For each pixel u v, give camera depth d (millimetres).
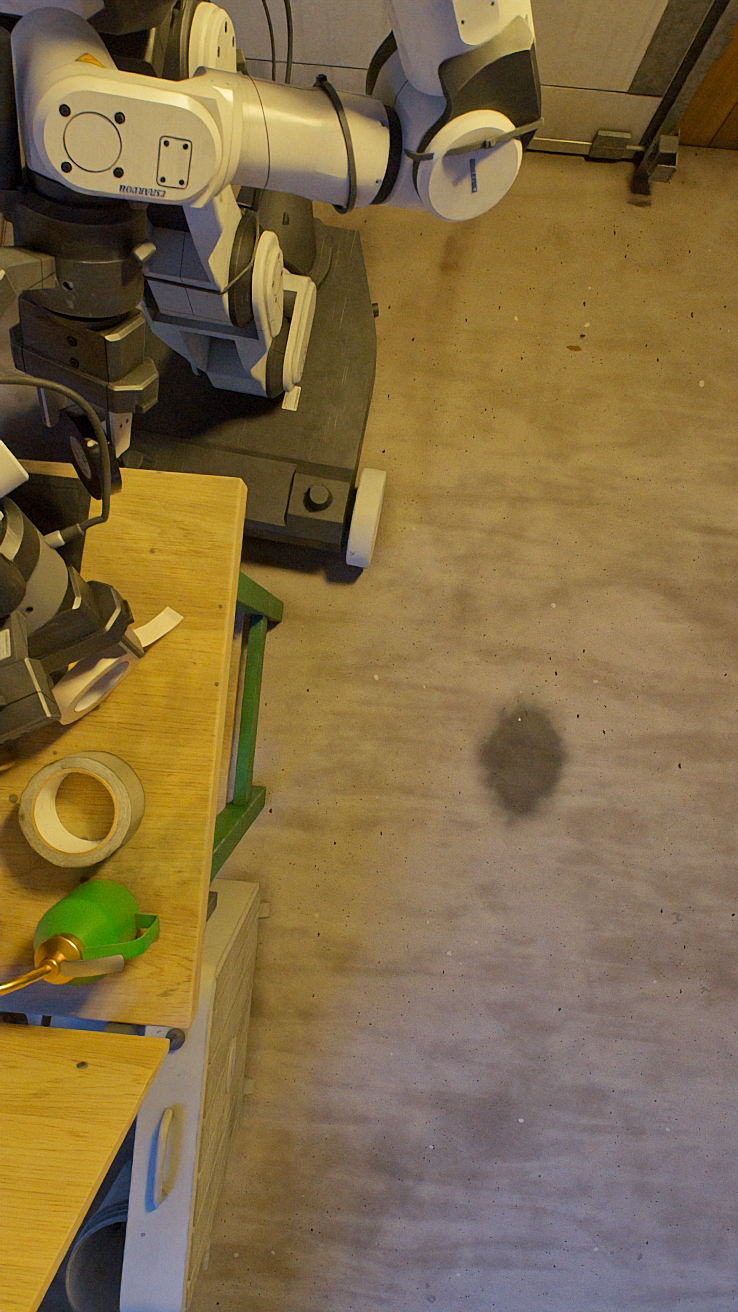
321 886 1640
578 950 1634
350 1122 1621
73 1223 470
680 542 1667
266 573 1665
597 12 1323
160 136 456
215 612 761
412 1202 1614
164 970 748
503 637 1660
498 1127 1620
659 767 1649
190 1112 1096
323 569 1666
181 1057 1099
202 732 757
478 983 1632
